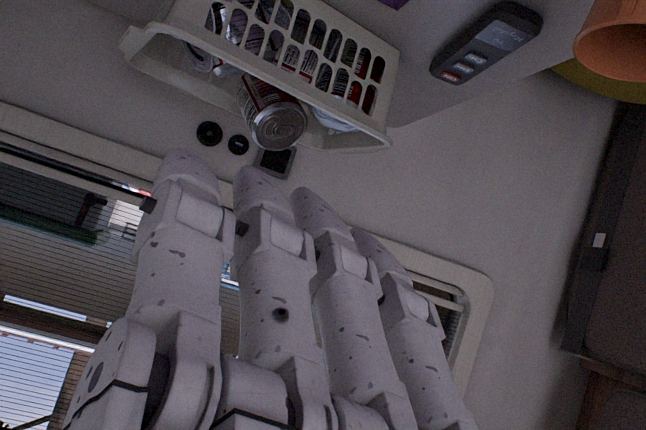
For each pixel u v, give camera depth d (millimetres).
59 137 774
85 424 57
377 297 119
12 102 773
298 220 139
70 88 795
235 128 868
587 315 967
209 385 67
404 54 591
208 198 103
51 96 788
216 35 466
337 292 110
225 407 65
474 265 1000
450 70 554
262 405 68
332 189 917
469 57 507
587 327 960
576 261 1069
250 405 67
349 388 92
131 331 63
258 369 74
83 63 800
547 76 1045
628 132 1025
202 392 65
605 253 968
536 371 1043
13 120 756
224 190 844
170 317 74
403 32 542
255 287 94
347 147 648
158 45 595
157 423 61
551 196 1050
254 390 69
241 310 95
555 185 1053
